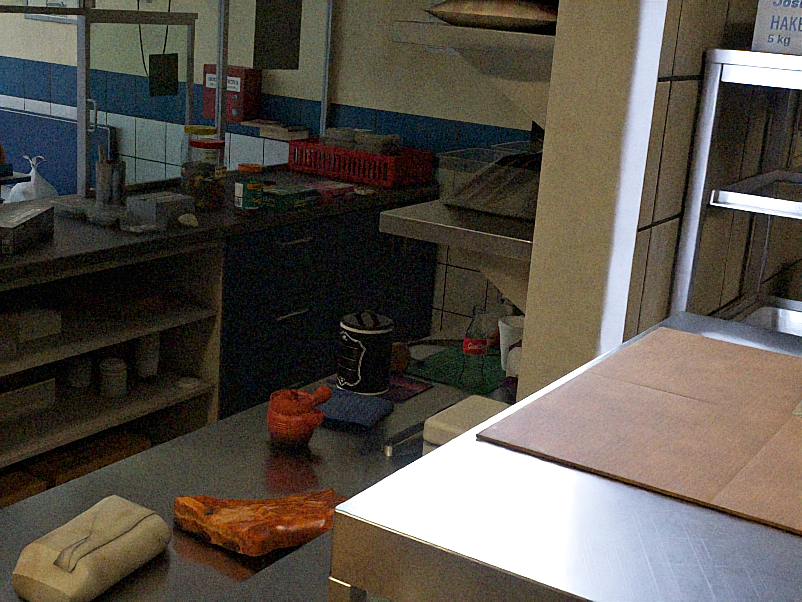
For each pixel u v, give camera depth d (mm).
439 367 2545
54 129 5866
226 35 4327
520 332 2502
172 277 3809
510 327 2504
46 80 5913
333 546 833
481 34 1681
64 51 5807
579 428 1009
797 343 1343
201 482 1881
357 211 4246
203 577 1585
